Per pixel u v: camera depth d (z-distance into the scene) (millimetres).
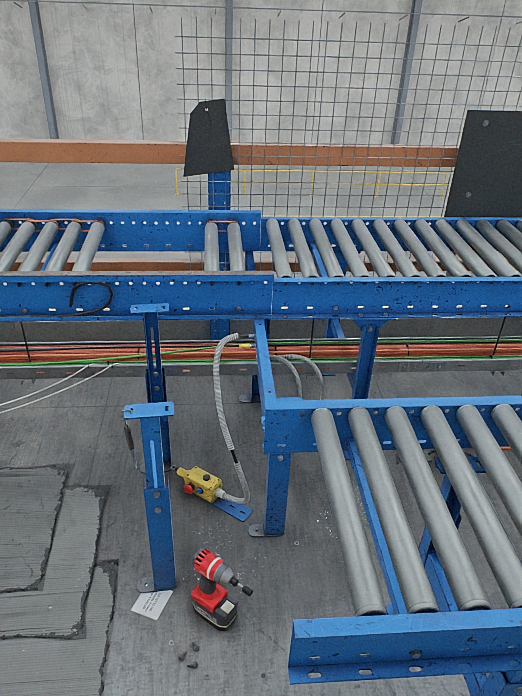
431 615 900
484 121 2169
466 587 936
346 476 1133
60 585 1736
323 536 1924
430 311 1955
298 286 1865
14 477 2089
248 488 1890
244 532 1927
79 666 1544
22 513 1953
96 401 2468
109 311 1865
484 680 1247
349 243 2068
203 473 2043
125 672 1538
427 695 1514
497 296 1942
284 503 1832
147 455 1433
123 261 2468
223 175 2270
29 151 2234
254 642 1617
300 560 1844
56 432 2300
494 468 1171
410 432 1242
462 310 1963
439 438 1238
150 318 1821
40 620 1643
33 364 2021
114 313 1870
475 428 1264
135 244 2277
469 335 2930
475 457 1396
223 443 2279
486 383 2667
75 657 1563
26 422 2343
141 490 2064
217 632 1637
